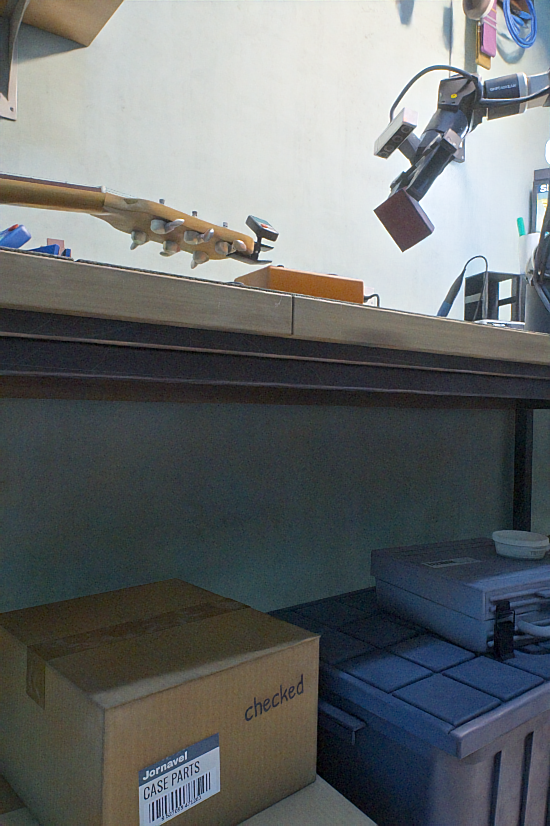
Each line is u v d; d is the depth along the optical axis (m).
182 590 0.873
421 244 1.487
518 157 1.720
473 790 0.688
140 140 1.058
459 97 0.934
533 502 1.791
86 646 0.665
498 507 1.690
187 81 1.110
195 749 0.598
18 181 0.586
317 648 0.714
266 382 0.528
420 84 1.476
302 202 1.269
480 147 1.617
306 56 1.270
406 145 0.925
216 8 1.143
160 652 0.654
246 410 1.196
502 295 1.685
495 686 0.756
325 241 1.308
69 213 0.989
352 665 0.808
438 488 1.539
